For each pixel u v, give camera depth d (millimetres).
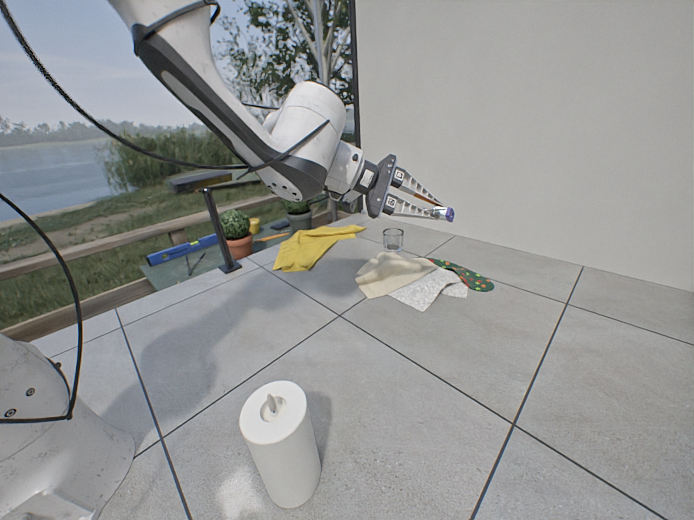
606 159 682
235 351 586
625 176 670
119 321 704
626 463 362
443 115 920
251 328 648
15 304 3276
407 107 999
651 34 566
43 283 3727
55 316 1159
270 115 455
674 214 637
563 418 419
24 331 1103
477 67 801
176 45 261
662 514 316
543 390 462
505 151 831
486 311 649
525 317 622
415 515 329
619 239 722
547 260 841
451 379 492
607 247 745
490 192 906
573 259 812
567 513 322
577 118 692
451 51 833
